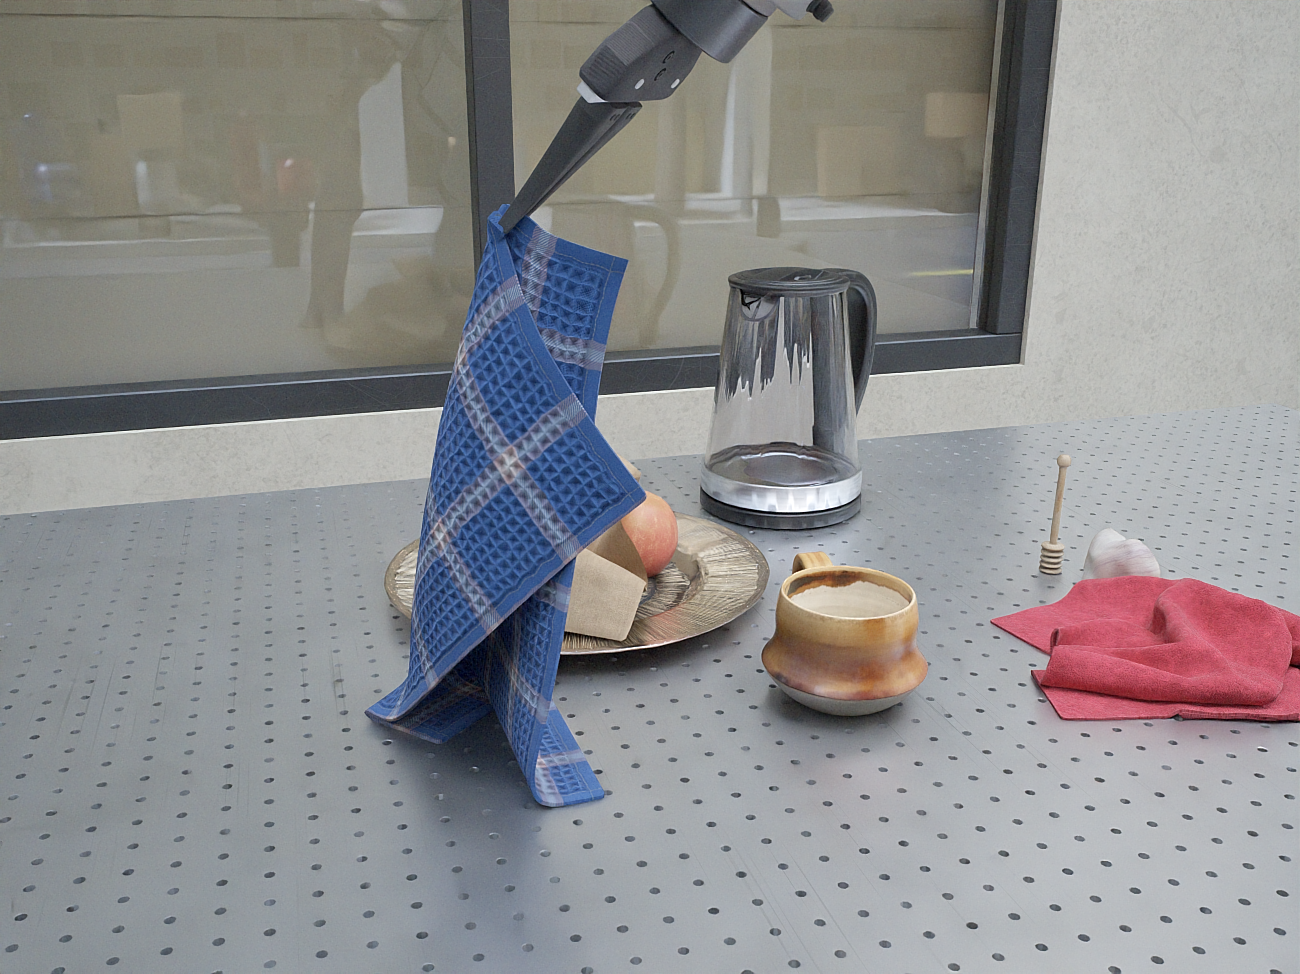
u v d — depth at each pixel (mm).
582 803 740
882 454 1429
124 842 702
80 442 1373
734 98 1643
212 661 919
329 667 910
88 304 1484
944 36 1705
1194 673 851
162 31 1415
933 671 906
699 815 728
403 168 1543
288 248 1533
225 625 980
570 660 922
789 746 804
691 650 938
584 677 896
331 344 1586
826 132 1697
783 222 1721
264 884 665
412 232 1572
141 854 691
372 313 1589
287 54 1462
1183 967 604
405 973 599
